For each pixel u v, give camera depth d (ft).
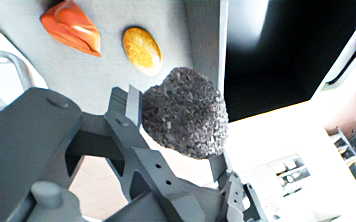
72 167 0.192
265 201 9.574
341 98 7.229
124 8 0.661
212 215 0.254
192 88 0.269
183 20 0.774
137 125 0.237
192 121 0.280
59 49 0.683
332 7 0.871
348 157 14.659
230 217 0.243
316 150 9.976
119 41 0.741
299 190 11.826
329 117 8.525
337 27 0.887
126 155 0.196
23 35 0.612
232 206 0.265
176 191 0.198
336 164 9.156
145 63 0.817
